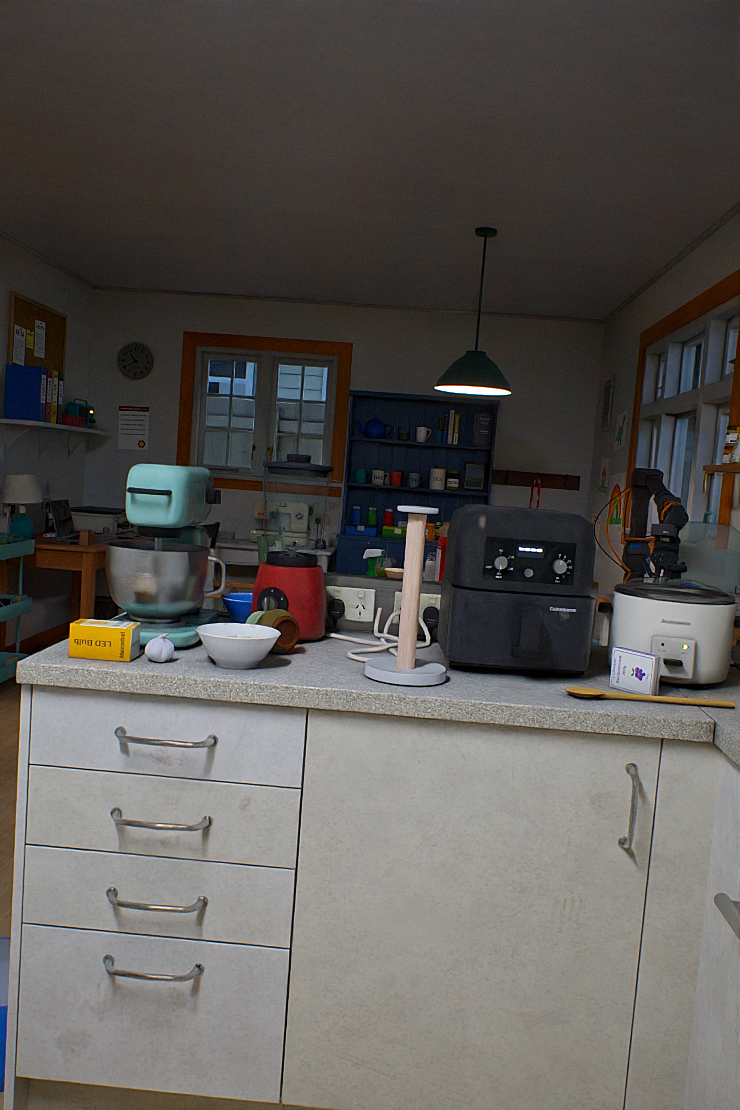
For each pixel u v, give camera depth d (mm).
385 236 4524
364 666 1701
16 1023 1680
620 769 1588
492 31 2375
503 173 3466
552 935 1618
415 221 4215
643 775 1587
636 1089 1634
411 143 3224
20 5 2427
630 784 1589
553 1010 1629
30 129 3375
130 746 1626
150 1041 1670
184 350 6478
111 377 6537
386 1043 1649
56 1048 1680
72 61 2754
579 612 1761
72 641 1660
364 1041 1651
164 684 1594
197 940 1654
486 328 6384
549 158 3270
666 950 1611
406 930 1630
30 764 1649
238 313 6457
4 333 5203
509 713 1569
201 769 1624
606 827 1598
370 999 1644
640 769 1586
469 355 4269
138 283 6271
